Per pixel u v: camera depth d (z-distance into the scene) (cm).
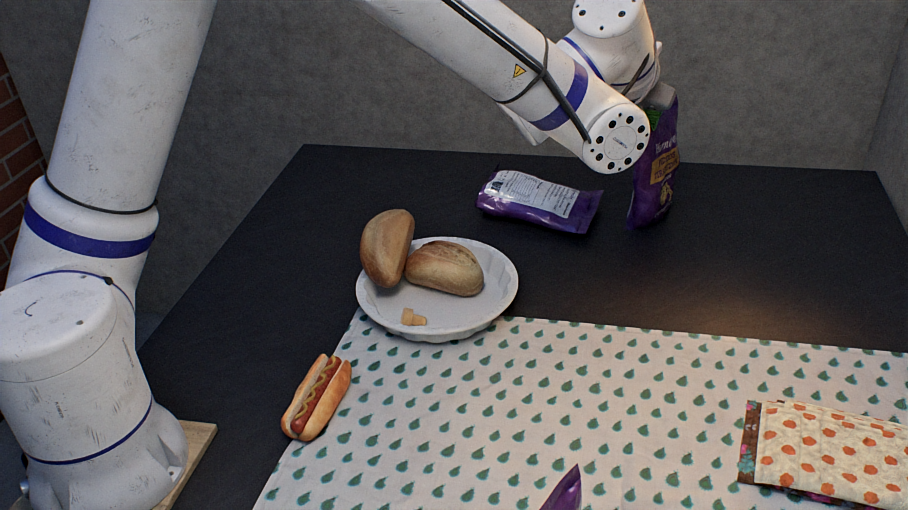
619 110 98.3
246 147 223.3
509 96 93.8
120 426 93.6
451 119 204.7
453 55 88.2
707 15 176.4
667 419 109.3
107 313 88.8
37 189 97.3
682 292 133.1
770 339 122.2
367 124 210.8
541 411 111.7
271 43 202.6
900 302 128.1
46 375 84.7
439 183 168.9
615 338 124.0
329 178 173.2
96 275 98.6
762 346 120.8
